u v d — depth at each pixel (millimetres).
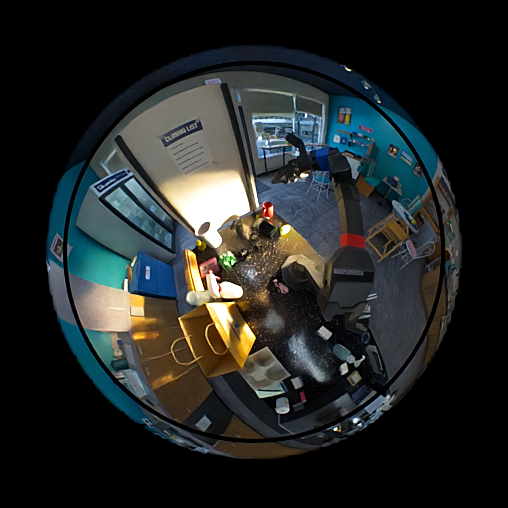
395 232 582
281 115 1236
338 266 120
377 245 1107
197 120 195
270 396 212
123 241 822
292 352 341
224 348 343
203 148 333
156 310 829
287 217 1724
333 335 331
